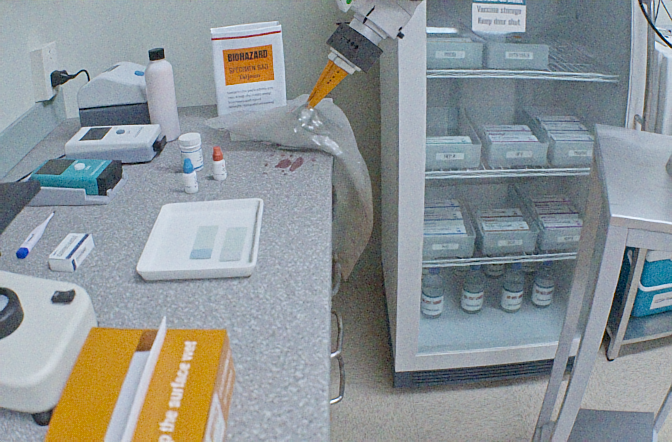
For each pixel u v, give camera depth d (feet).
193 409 1.266
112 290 1.997
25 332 1.500
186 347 1.468
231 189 2.714
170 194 2.696
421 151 4.296
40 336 1.489
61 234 2.383
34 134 3.453
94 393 1.298
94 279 2.061
